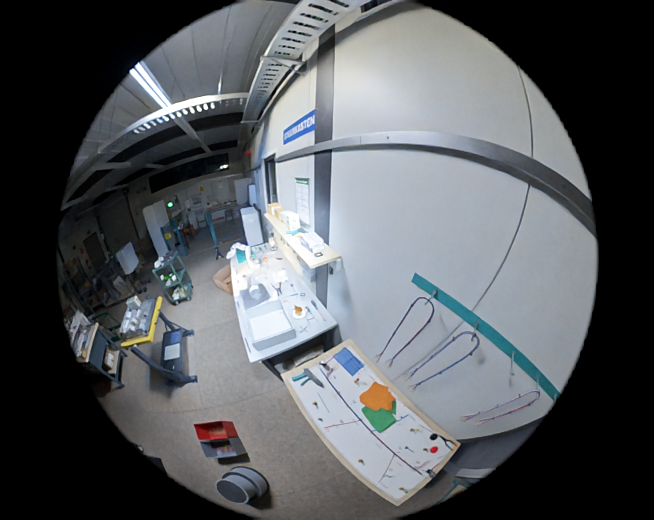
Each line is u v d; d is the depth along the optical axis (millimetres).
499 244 201
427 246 390
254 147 2182
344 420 502
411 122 278
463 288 309
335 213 740
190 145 3010
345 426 469
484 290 251
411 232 426
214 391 971
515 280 168
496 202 183
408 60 138
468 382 268
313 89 513
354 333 919
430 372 434
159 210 2519
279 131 1045
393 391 627
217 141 3803
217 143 4026
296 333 987
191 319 1743
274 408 993
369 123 391
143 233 3456
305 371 752
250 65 695
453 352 343
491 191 186
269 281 1445
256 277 1484
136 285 1839
